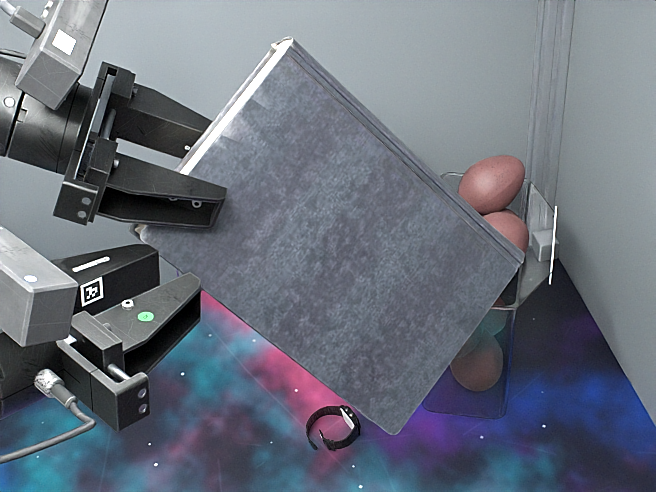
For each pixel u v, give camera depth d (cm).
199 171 66.3
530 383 118.5
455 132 126.0
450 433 113.8
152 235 65.8
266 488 109.7
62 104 63.4
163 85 114.4
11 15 59.3
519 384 118.5
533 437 112.7
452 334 75.1
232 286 68.3
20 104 67.7
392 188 71.7
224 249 67.7
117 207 63.5
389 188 71.6
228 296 68.3
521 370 120.1
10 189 118.8
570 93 120.5
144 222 63.6
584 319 125.7
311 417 114.8
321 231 70.1
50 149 63.7
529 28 119.0
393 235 72.2
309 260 70.1
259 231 68.5
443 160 128.3
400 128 124.1
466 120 125.2
